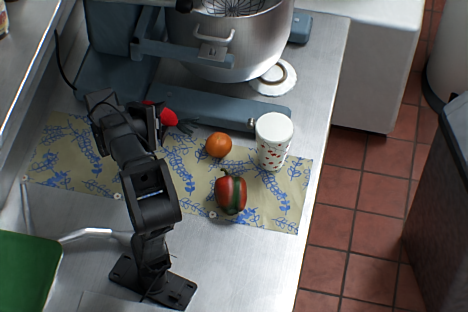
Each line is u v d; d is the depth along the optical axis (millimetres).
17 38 1677
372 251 2944
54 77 2372
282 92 2389
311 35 2516
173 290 2053
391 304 2840
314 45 2495
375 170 3124
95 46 2329
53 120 2326
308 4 2756
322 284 2873
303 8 2759
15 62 1644
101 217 2169
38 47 1666
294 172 2255
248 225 2167
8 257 1988
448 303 2642
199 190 2217
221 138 2243
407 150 3175
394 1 2773
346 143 3186
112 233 2104
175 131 2318
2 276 1961
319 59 2467
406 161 3149
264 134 2145
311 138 2316
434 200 2608
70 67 2428
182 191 2214
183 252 2121
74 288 2061
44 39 1681
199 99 2314
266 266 2106
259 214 2183
